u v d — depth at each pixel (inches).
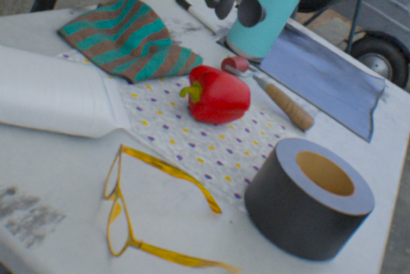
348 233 21.88
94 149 21.81
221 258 19.53
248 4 27.25
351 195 22.68
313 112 38.32
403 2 141.43
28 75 20.66
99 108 21.51
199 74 28.43
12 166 18.25
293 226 21.36
